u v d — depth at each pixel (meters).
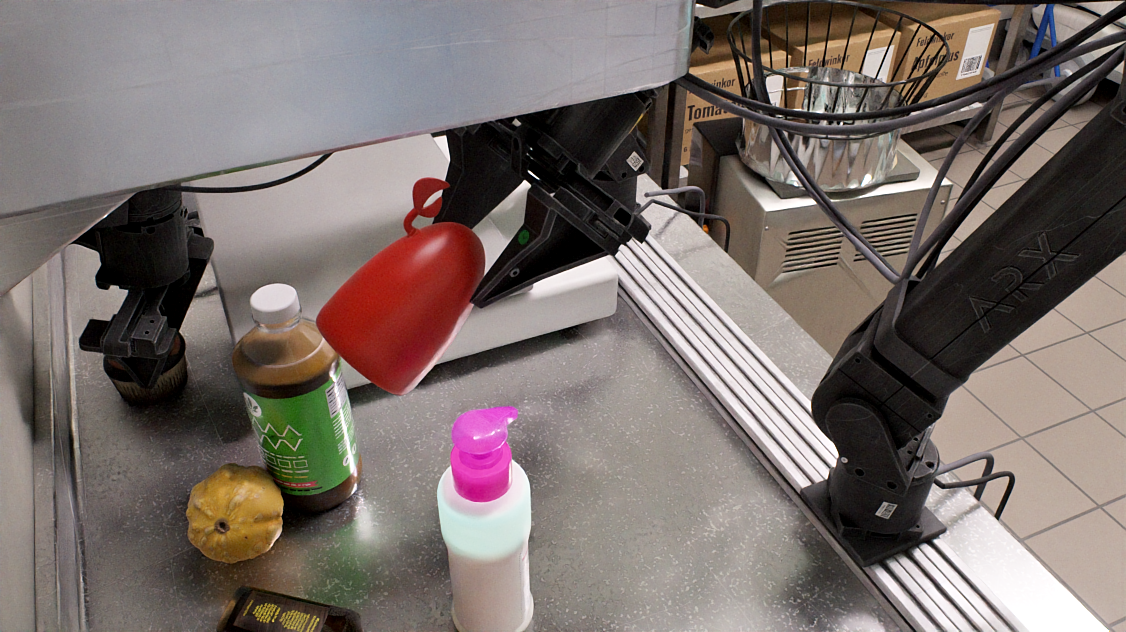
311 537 0.664
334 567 0.644
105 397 0.776
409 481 0.704
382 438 0.738
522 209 0.886
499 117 0.151
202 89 0.128
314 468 0.651
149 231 0.663
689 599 0.623
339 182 0.897
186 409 0.765
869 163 1.617
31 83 0.119
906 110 0.501
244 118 0.133
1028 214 0.456
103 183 0.130
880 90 1.742
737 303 0.871
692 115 2.461
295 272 0.784
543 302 0.793
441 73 0.141
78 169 0.128
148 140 0.129
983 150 2.934
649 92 0.551
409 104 0.142
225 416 0.758
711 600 0.622
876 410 0.555
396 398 0.774
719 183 1.797
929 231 1.749
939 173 0.641
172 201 0.661
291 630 0.551
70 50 0.119
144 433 0.744
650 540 0.661
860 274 1.773
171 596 0.626
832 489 0.639
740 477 0.706
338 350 0.521
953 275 0.497
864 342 0.552
